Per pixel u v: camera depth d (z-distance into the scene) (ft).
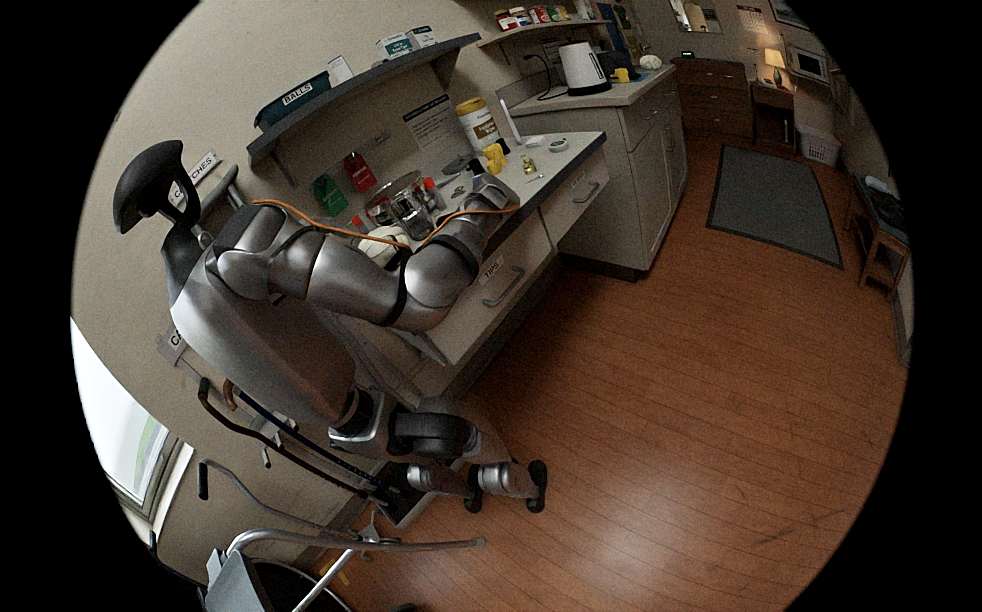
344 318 2.987
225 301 0.741
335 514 3.345
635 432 3.180
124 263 1.057
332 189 2.450
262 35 1.323
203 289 0.683
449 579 2.615
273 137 1.539
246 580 0.652
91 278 0.680
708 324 3.623
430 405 1.698
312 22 1.614
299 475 2.878
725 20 3.874
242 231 0.675
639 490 2.685
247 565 0.687
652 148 3.604
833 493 1.118
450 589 2.505
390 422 1.607
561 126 3.398
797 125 4.595
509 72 3.536
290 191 2.255
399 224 2.469
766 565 1.189
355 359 3.020
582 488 2.984
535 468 3.297
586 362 4.121
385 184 2.936
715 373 3.144
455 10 2.590
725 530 1.843
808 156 4.539
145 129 0.823
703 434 2.748
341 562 1.402
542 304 5.181
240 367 0.912
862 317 1.975
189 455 1.757
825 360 2.220
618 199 3.725
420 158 3.119
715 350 3.335
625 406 3.459
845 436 1.424
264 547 2.439
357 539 2.870
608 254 4.629
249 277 0.698
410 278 0.954
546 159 2.507
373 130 2.632
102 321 0.859
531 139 2.915
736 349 3.176
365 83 1.934
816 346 2.425
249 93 1.570
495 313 2.206
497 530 2.960
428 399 1.749
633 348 3.948
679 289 4.224
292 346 1.012
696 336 3.606
